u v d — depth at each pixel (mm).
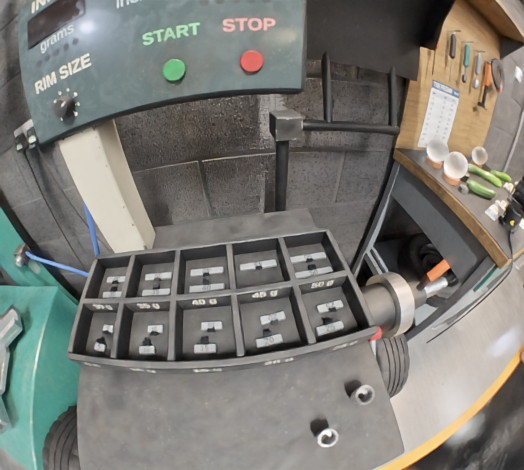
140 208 385
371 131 468
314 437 183
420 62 419
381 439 162
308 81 489
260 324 312
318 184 732
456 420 500
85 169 259
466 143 641
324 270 375
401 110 553
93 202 300
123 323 276
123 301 296
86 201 295
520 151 712
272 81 221
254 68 204
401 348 546
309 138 610
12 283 818
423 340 931
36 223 603
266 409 218
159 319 314
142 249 392
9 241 468
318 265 391
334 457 156
